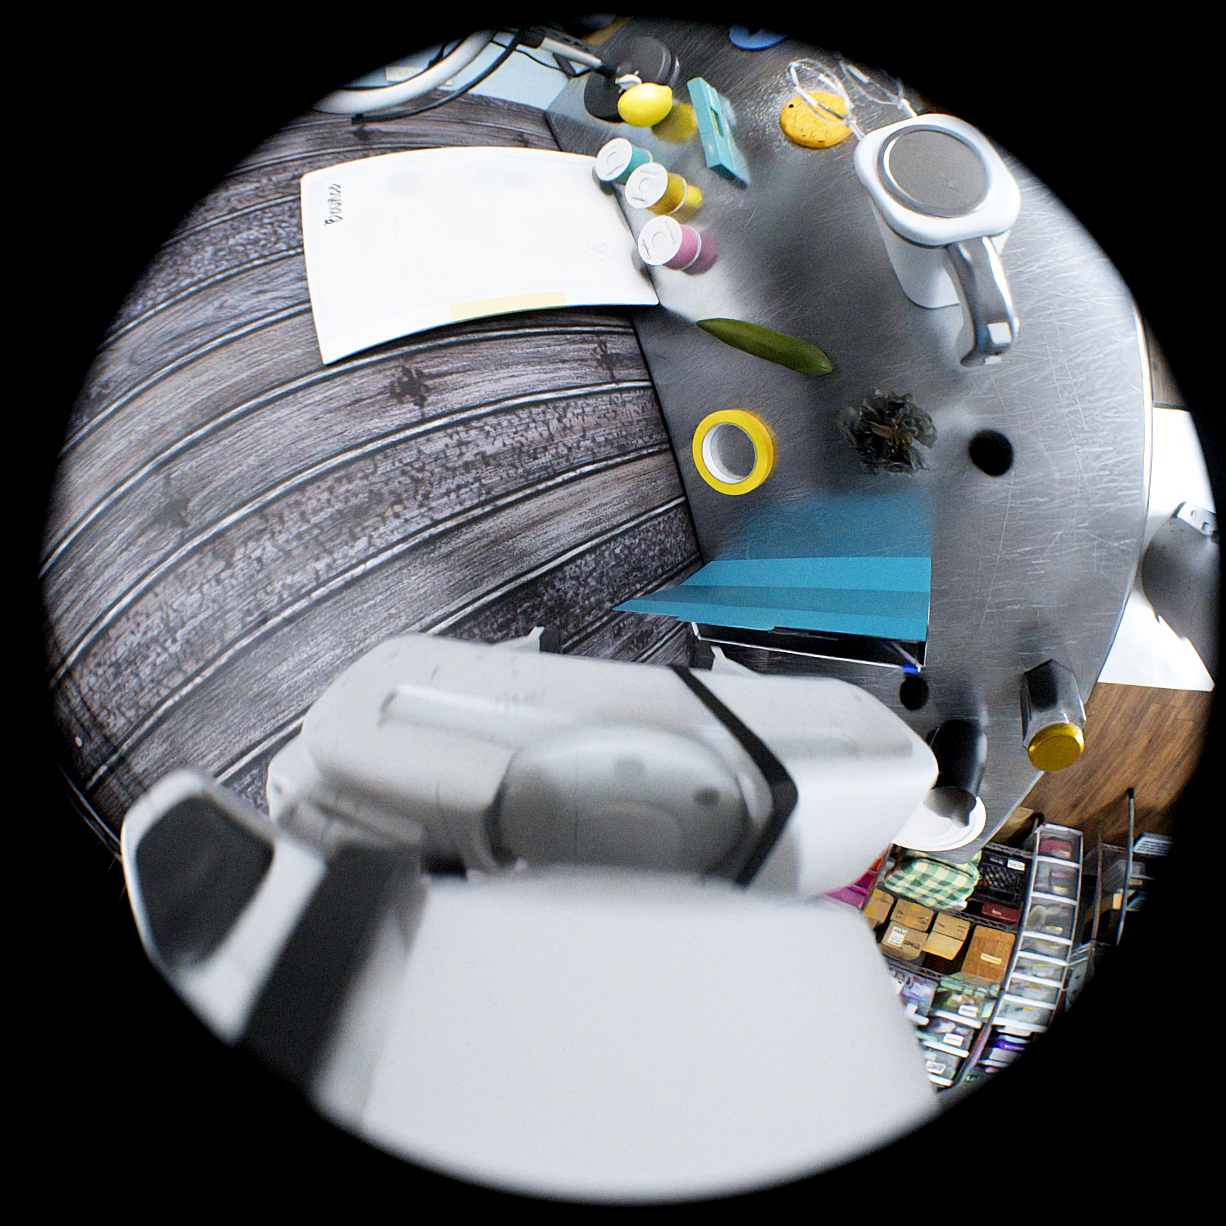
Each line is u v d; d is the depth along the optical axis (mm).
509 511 334
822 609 245
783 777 57
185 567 125
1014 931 384
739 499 428
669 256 254
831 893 790
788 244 197
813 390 284
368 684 84
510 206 201
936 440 218
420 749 65
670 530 498
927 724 351
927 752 68
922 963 690
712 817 67
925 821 376
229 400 125
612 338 377
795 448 336
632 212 260
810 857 62
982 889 709
